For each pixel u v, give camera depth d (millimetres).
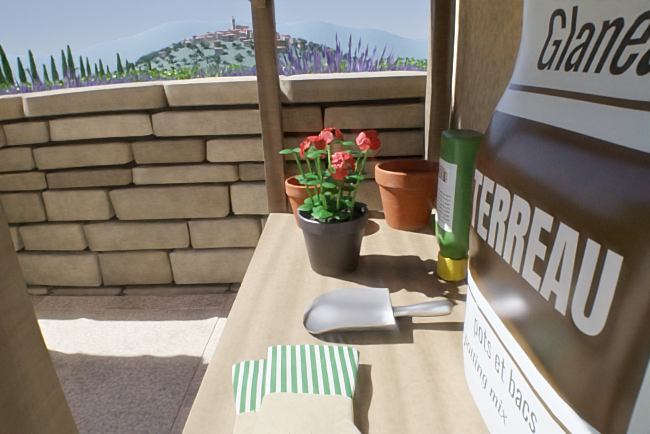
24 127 1070
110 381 883
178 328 1070
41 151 1091
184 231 1171
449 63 937
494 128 385
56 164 1105
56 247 1192
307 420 402
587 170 248
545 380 282
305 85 1020
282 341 561
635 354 211
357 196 1125
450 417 429
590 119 261
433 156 1011
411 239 871
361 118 1051
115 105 1044
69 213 1151
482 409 422
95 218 1156
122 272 1214
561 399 263
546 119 309
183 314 1131
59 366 926
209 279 1215
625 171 218
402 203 882
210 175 1109
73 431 176
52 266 1209
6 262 142
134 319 1115
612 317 222
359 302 609
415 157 1113
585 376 242
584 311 242
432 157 1012
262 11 906
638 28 247
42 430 156
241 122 1055
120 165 1145
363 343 551
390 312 577
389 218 927
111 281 1226
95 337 1039
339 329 551
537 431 295
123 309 1166
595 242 232
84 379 887
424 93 1022
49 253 1222
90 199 1135
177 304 1181
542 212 285
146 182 1118
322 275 733
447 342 547
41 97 1036
